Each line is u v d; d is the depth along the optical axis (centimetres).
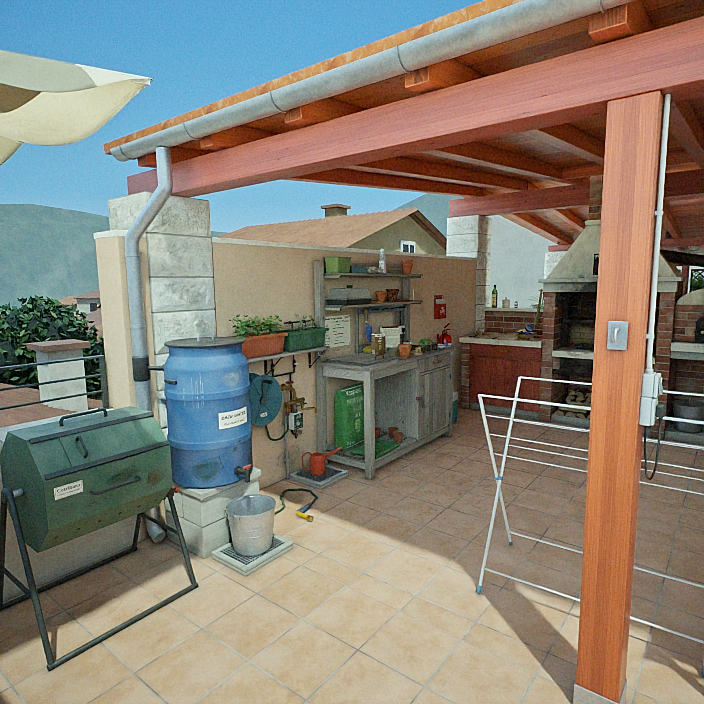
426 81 176.2
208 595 246.8
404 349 421.2
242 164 252.7
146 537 302.7
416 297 534.5
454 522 318.7
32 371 1528.8
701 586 230.6
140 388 284.4
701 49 135.3
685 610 231.2
